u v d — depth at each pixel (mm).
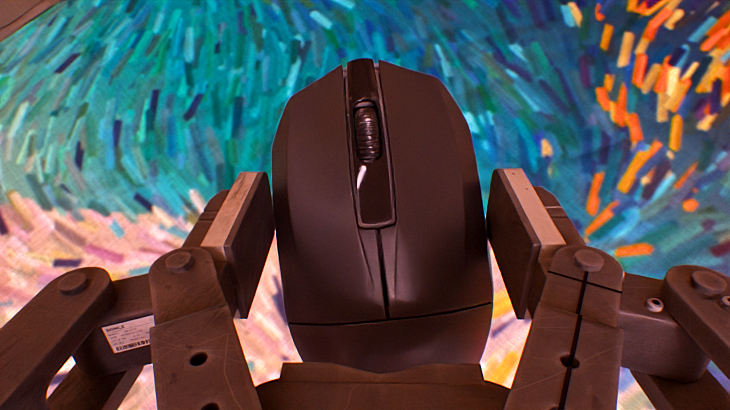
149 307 87
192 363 64
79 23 533
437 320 111
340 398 64
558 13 483
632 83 447
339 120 128
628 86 447
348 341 112
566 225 105
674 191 407
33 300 82
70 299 82
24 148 480
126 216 443
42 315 79
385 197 115
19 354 72
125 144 471
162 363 63
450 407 62
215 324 69
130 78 500
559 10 484
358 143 121
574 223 404
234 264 98
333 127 127
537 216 101
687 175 411
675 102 437
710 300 76
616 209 406
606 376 59
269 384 67
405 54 481
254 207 115
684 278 81
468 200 120
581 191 414
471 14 492
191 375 61
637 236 396
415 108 129
